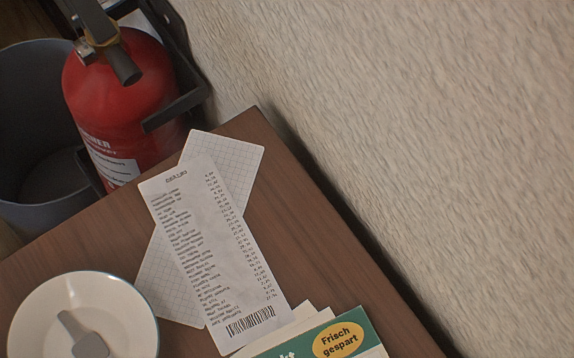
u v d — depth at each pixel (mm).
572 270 578
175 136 1194
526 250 621
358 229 926
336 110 791
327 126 834
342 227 884
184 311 861
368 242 922
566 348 651
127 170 1204
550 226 572
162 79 1113
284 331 852
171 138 1187
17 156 1746
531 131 529
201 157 909
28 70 1613
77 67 1104
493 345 776
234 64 983
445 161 655
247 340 850
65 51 1578
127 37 1107
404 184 749
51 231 890
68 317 853
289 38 792
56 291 851
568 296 603
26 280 876
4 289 873
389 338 849
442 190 689
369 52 665
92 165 1368
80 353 842
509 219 617
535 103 508
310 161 940
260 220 888
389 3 594
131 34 1117
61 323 853
